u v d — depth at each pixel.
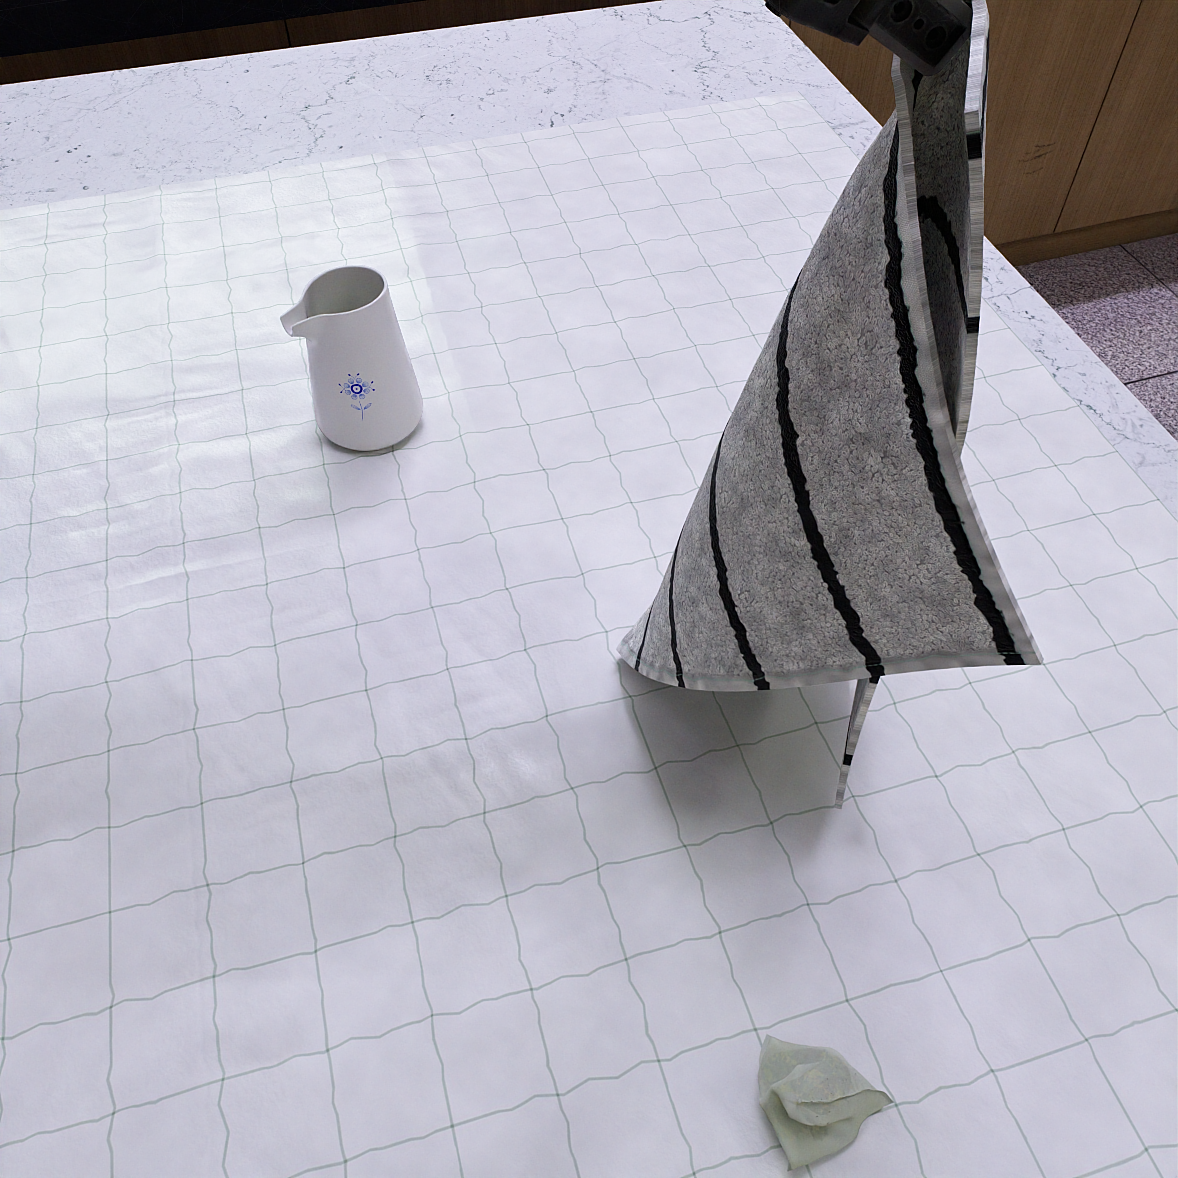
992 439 0.832
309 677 0.690
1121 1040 0.546
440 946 0.578
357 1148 0.515
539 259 0.988
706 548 0.518
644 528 0.772
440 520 0.778
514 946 0.578
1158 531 0.771
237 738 0.661
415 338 0.912
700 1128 0.518
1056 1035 0.548
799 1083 0.498
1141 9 2.019
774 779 0.643
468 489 0.795
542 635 0.708
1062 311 2.347
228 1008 0.556
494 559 0.751
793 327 0.422
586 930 0.583
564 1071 0.537
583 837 0.617
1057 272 2.440
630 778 0.642
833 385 0.413
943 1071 0.537
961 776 0.643
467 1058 0.541
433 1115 0.524
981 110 0.307
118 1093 0.531
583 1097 0.529
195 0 1.491
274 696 0.681
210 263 0.984
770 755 0.653
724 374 0.881
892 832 0.621
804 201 1.051
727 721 0.669
